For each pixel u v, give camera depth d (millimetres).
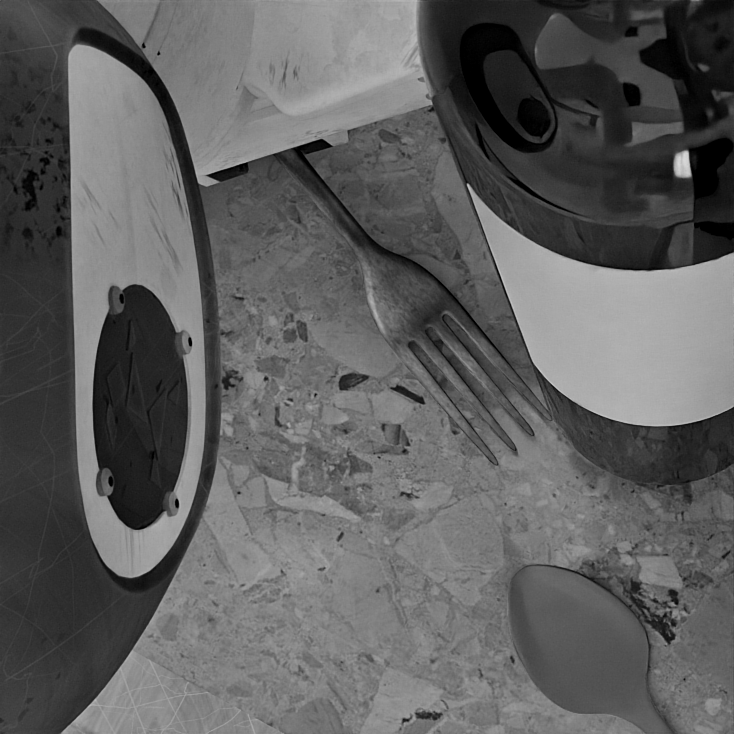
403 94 340
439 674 385
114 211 162
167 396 179
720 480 398
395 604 390
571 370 290
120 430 164
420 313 405
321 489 398
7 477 142
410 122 425
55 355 144
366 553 393
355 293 412
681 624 388
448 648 387
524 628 378
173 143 192
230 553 394
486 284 412
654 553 393
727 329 259
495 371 406
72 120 152
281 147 355
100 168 159
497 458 400
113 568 164
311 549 394
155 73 179
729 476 398
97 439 157
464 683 385
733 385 300
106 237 159
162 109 183
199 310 191
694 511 396
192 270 188
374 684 385
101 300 157
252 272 414
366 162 422
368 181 421
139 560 172
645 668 379
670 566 392
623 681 379
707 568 392
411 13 289
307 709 383
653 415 308
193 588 391
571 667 380
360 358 407
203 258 191
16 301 141
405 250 415
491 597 390
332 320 410
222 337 409
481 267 414
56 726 171
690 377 282
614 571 392
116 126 165
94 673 171
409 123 425
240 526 396
